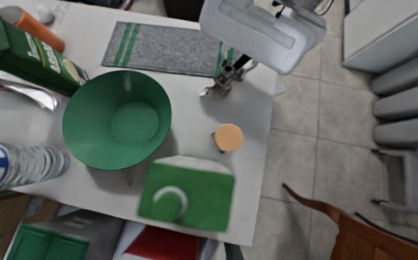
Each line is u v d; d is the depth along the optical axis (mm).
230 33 224
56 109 337
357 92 1171
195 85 356
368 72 1216
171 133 328
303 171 1024
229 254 376
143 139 319
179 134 328
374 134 1079
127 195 298
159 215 109
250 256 902
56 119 332
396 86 1022
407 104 913
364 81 1195
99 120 305
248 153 321
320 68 1217
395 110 975
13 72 216
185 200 122
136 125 326
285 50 208
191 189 125
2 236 547
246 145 325
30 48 223
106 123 317
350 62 1167
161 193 120
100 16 400
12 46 200
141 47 373
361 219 957
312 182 1008
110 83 293
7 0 410
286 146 1062
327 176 1018
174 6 1142
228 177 128
